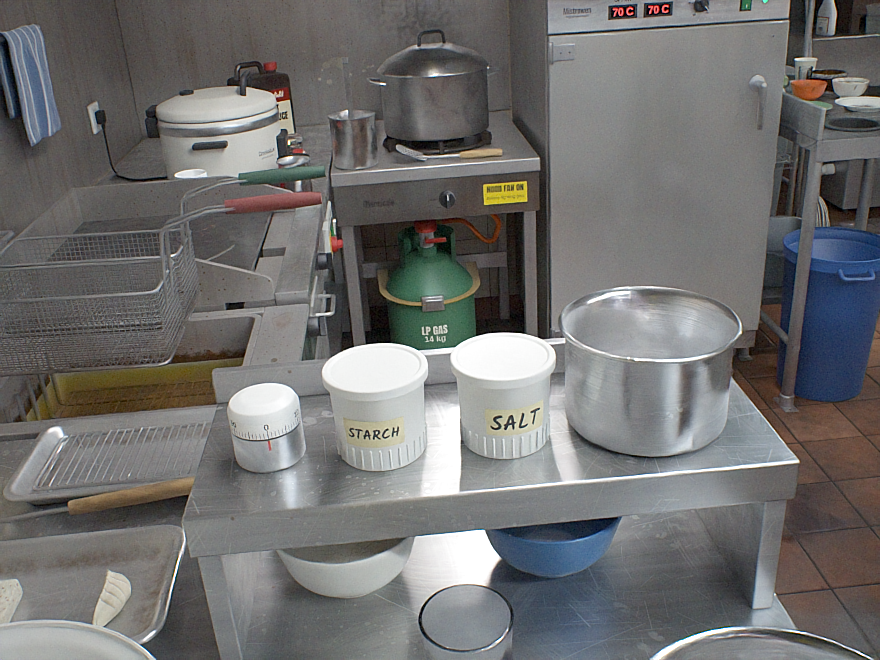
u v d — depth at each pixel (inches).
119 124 113.89
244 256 72.54
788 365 108.23
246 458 29.31
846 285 103.57
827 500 93.04
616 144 100.00
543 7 95.37
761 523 29.64
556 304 107.93
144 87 121.15
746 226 105.49
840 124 102.96
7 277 57.02
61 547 35.73
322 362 33.79
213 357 64.39
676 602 31.79
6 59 77.52
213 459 30.49
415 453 29.40
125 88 117.92
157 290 49.36
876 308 106.53
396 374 28.65
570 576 33.40
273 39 119.82
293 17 118.82
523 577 33.51
